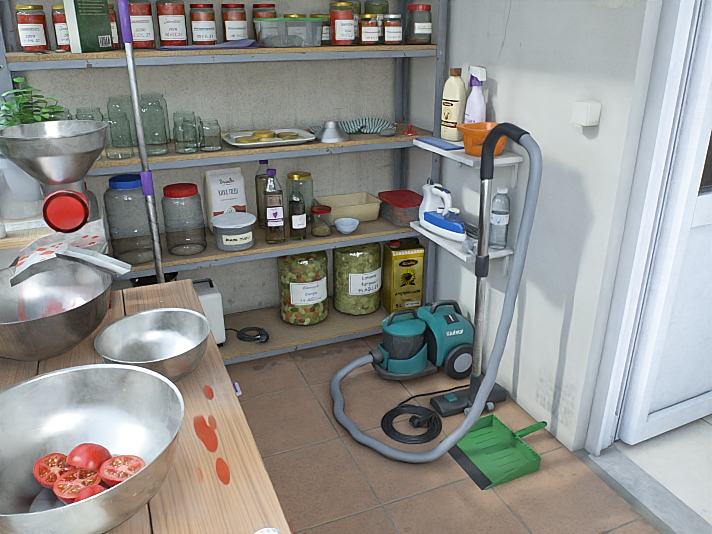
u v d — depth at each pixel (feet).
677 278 5.468
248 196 8.126
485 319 7.400
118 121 7.158
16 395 2.189
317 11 7.592
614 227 5.272
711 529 5.201
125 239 7.550
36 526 1.656
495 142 5.772
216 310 7.531
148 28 6.583
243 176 7.999
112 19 6.417
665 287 5.465
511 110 6.295
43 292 3.351
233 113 7.650
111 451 2.275
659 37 4.667
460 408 6.813
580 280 5.715
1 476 2.071
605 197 5.255
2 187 5.443
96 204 7.402
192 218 7.936
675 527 5.243
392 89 8.370
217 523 2.000
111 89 7.002
